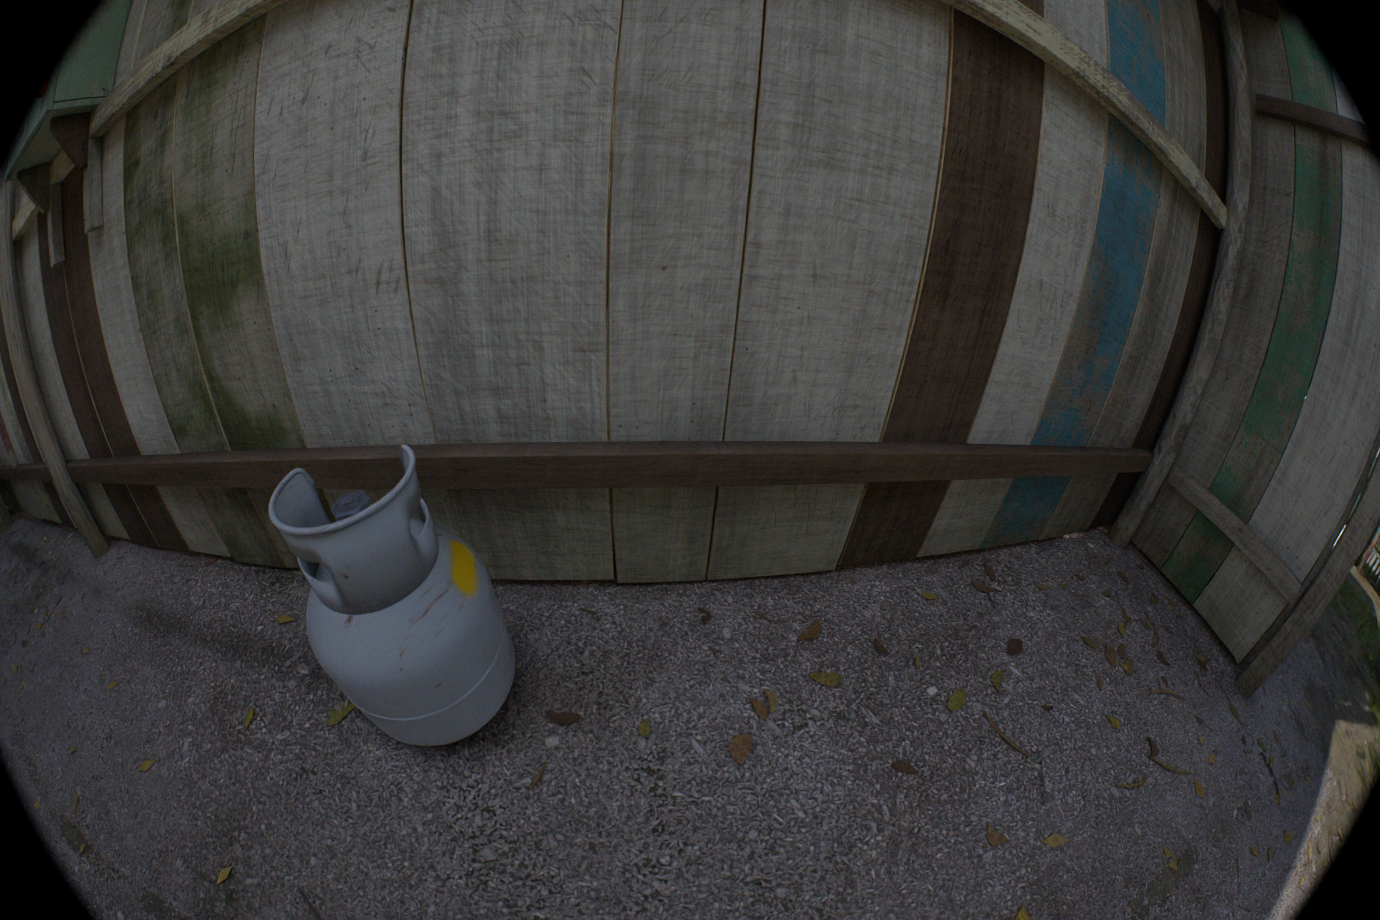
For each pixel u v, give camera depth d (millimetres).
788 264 629
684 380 716
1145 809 379
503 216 532
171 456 564
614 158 514
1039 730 622
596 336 654
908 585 1011
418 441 701
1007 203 587
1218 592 716
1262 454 571
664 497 840
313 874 301
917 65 450
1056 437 913
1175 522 947
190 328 465
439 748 575
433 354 623
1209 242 607
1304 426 390
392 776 505
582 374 685
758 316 671
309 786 428
